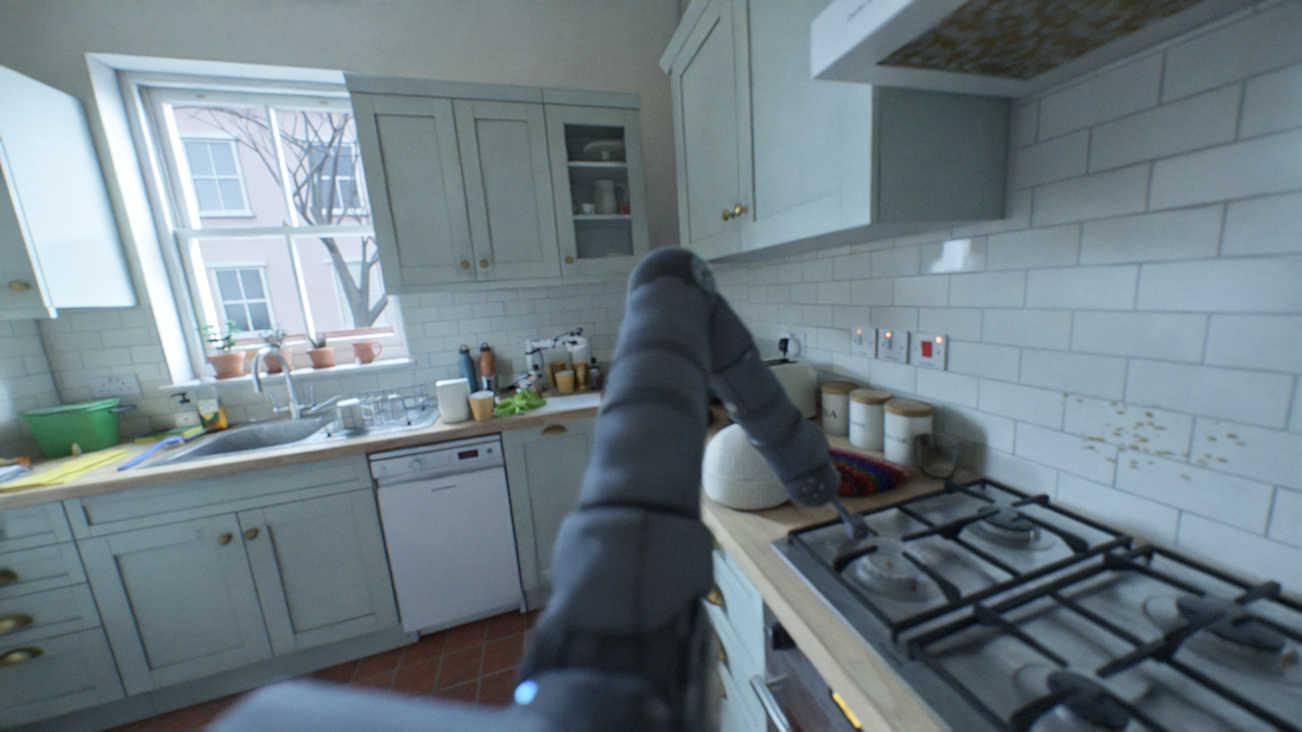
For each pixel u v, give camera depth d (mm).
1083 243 682
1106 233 654
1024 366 786
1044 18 506
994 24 511
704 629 219
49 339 1576
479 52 1877
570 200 1773
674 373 315
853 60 564
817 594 576
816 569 622
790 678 649
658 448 272
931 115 713
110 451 1453
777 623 634
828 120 781
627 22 2048
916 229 862
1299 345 499
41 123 1378
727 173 1167
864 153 700
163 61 1586
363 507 1464
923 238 956
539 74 1963
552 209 1752
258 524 1376
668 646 200
